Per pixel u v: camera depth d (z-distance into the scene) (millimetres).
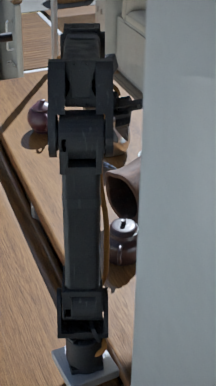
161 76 370
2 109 1802
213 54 307
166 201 396
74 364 926
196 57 324
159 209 409
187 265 381
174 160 374
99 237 839
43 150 1585
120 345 1010
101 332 908
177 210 382
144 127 409
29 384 1011
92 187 794
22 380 1018
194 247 367
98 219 822
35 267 1279
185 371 412
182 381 420
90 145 757
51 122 752
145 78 394
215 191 331
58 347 1087
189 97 340
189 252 375
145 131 409
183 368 414
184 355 409
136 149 1595
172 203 387
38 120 1625
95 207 808
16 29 3285
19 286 1227
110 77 748
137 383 517
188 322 394
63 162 768
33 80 1998
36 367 1045
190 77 335
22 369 1040
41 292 1213
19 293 1209
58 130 751
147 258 445
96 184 792
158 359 458
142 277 462
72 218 817
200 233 357
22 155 1562
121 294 1119
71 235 831
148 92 393
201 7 309
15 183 1565
